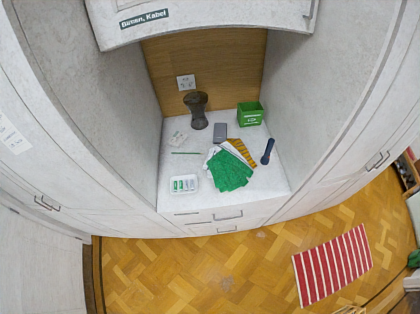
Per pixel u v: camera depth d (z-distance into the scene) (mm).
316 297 935
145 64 652
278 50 552
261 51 678
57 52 149
